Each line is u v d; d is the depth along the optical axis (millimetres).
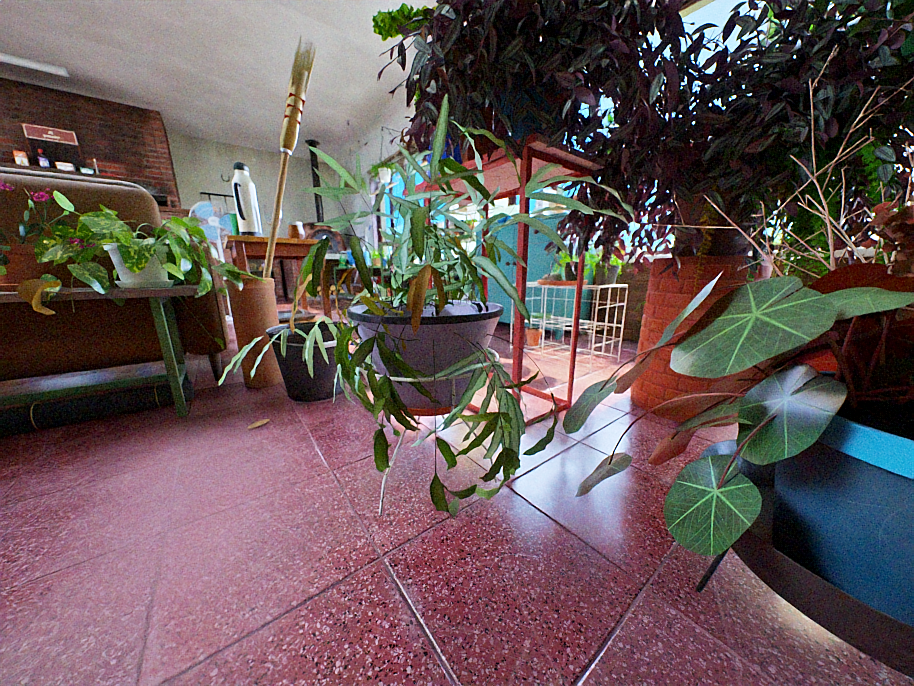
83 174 3925
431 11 625
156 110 4285
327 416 1051
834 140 668
